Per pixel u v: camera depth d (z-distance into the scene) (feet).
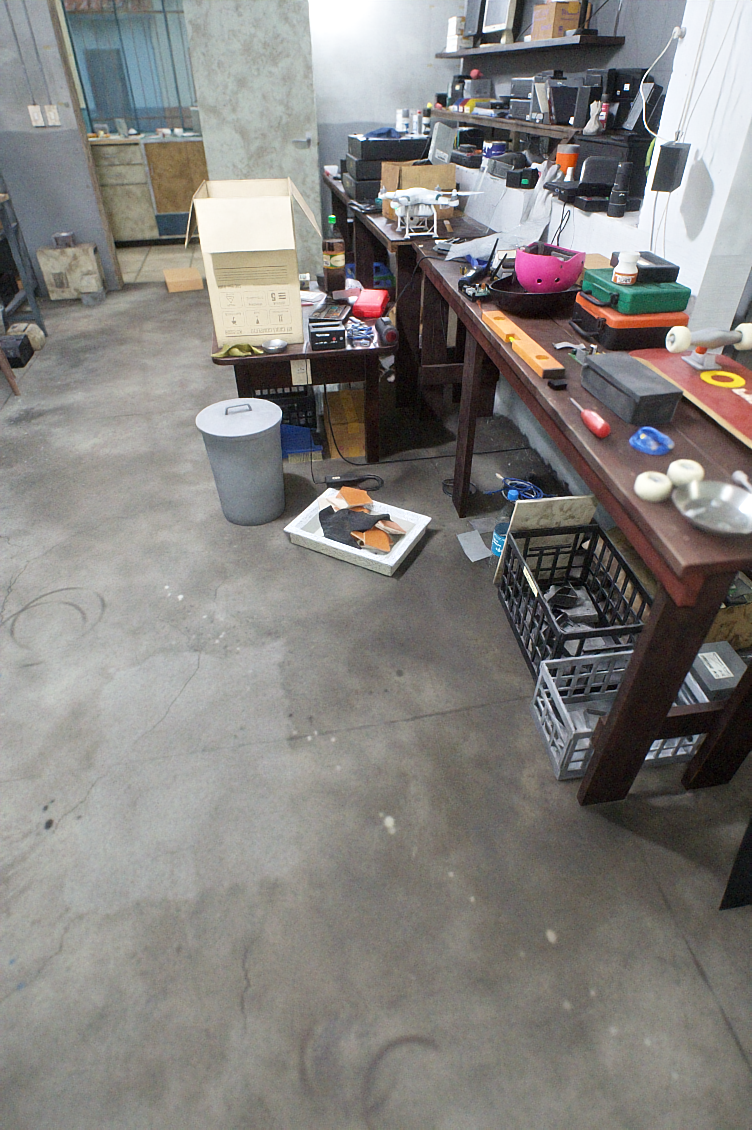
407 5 13.556
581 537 6.256
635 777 4.493
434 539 7.353
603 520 7.310
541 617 5.293
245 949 3.891
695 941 3.913
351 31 13.657
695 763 4.602
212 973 3.782
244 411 7.008
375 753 5.039
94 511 7.837
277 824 4.557
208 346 12.610
